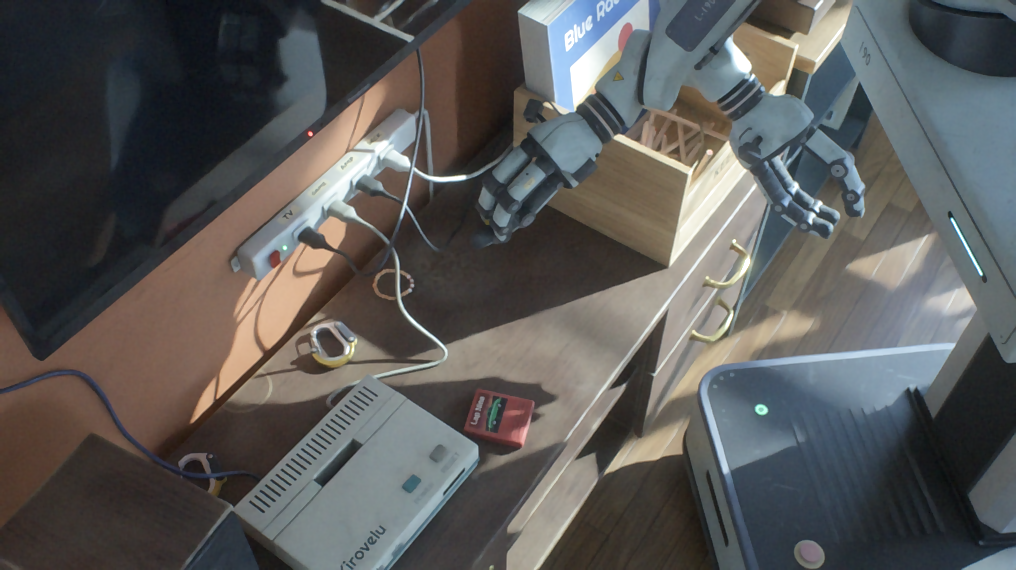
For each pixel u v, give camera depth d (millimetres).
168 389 1334
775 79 1649
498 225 1243
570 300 1531
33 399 1135
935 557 1635
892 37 1202
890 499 1694
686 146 1714
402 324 1496
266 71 1099
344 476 1277
